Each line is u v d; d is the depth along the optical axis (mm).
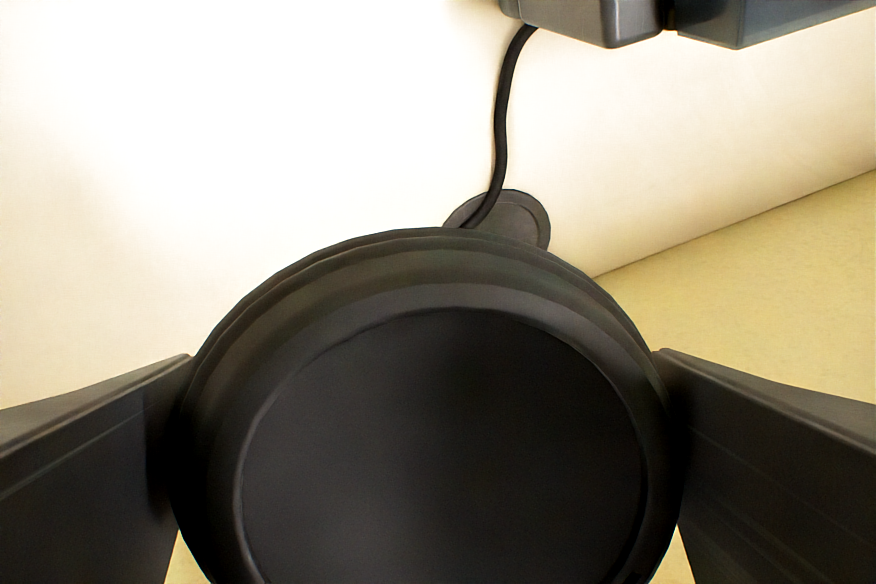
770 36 421
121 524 90
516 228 417
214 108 323
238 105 326
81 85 298
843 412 79
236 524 90
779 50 429
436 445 95
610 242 451
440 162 379
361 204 373
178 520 101
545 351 95
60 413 80
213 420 89
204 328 373
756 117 447
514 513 97
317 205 364
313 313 89
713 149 447
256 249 363
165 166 327
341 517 94
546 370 95
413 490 95
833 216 477
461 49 353
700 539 102
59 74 293
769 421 84
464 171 387
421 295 89
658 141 427
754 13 409
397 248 96
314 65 330
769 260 449
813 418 77
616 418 97
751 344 392
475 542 97
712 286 437
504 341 94
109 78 301
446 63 354
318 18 321
